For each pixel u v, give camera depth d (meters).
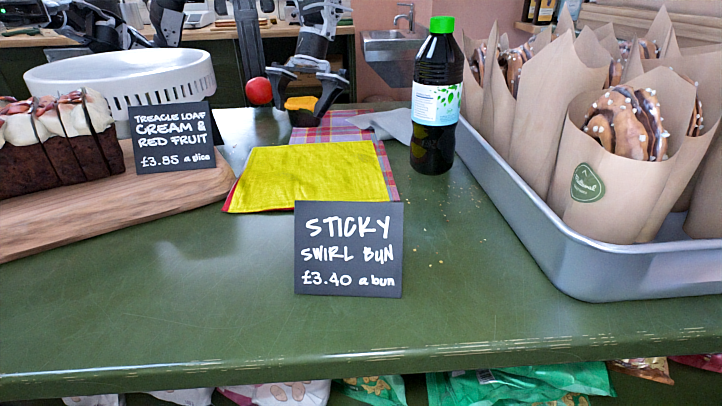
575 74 0.342
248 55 1.061
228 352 0.292
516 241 0.401
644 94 0.289
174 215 0.465
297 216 0.338
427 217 0.445
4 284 0.366
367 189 0.494
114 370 0.283
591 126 0.311
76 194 0.438
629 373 0.514
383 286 0.335
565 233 0.303
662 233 0.401
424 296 0.337
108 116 0.446
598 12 0.643
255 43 1.051
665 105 0.299
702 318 0.307
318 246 0.338
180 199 0.460
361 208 0.332
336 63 2.471
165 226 0.445
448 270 0.365
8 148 0.407
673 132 0.296
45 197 0.434
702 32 0.456
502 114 0.473
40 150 0.420
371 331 0.306
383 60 1.923
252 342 0.300
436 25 0.445
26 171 0.422
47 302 0.344
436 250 0.392
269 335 0.305
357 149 0.608
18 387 0.283
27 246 0.395
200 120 0.482
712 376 0.512
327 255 0.338
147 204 0.445
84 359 0.291
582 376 0.400
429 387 0.495
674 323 0.304
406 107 0.810
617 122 0.287
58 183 0.444
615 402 0.485
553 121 0.369
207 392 0.492
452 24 0.446
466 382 0.435
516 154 0.428
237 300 0.339
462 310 0.322
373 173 0.533
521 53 0.459
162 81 0.607
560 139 0.347
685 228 0.400
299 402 0.470
